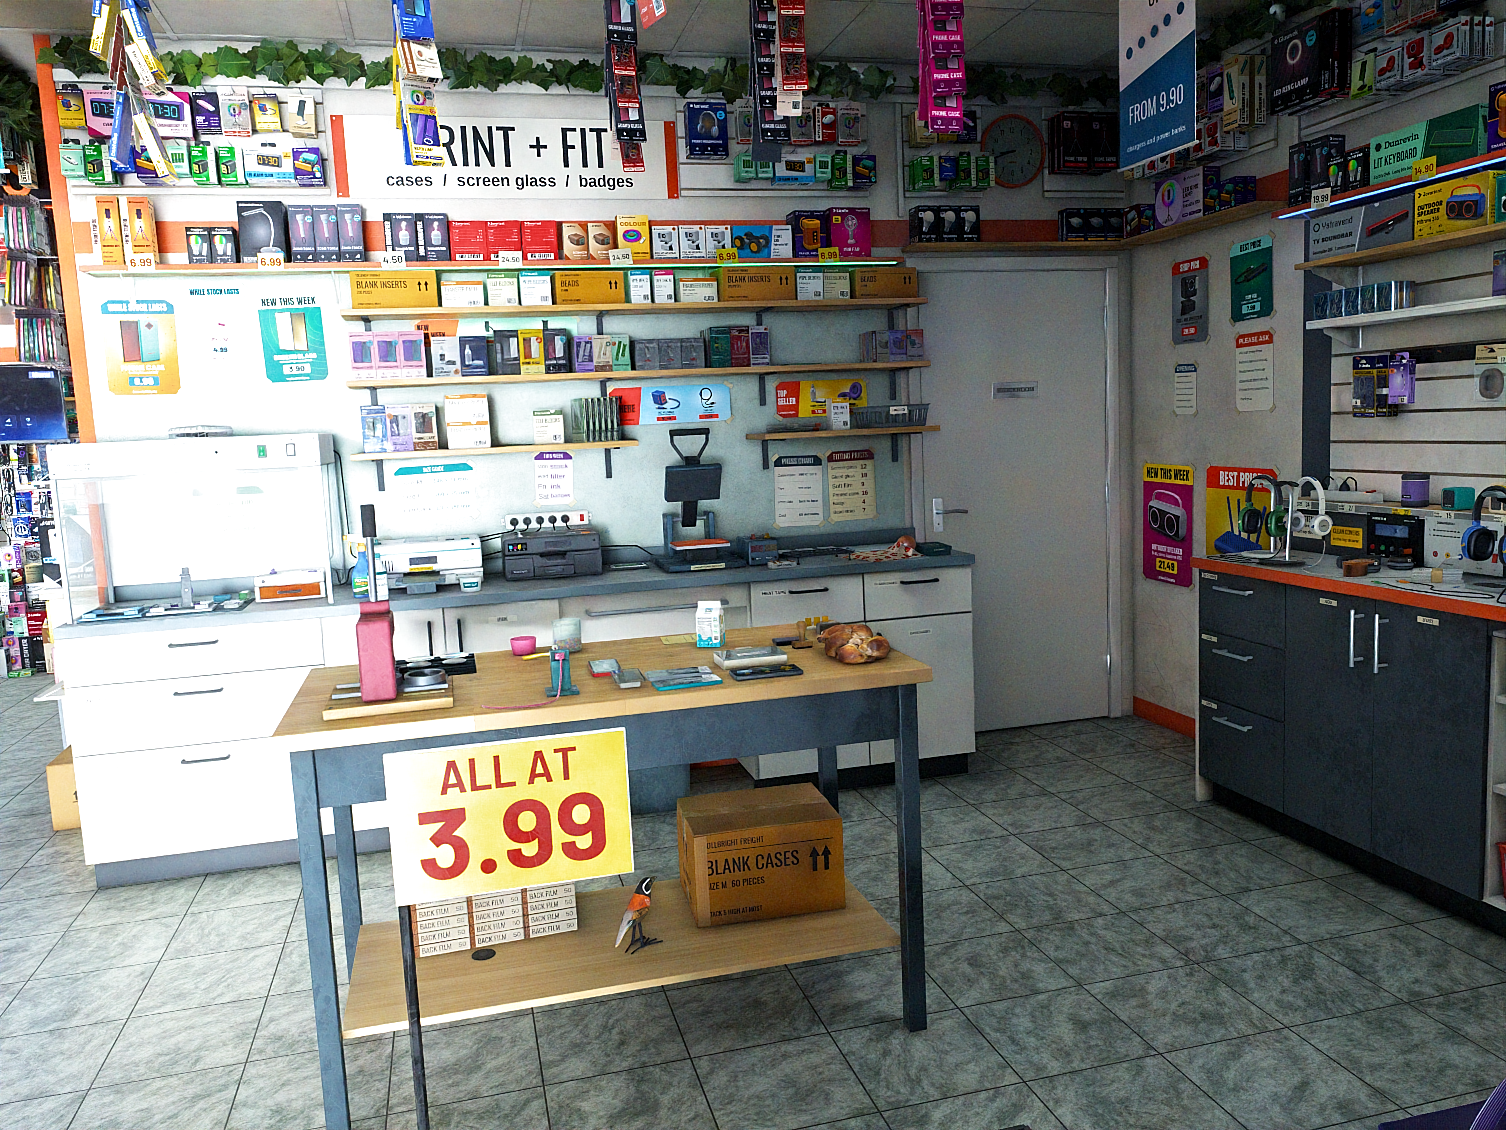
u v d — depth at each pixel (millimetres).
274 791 3905
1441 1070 2463
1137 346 5156
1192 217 4478
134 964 3269
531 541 4284
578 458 4622
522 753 970
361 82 4250
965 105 4760
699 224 4647
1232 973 2922
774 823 2851
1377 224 3572
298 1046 2782
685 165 4591
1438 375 3609
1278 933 3129
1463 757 3053
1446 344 3587
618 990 2560
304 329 4309
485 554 4569
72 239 4083
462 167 4389
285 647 3865
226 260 4078
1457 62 3331
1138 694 5359
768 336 4555
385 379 4188
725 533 4811
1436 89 3521
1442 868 3147
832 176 4636
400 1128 2432
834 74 4639
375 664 2401
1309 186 3892
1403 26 3484
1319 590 3518
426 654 3986
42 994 3113
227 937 3420
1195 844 3786
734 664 2668
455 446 4259
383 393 4407
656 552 4729
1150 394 5089
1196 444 4803
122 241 4013
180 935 3450
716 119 4467
